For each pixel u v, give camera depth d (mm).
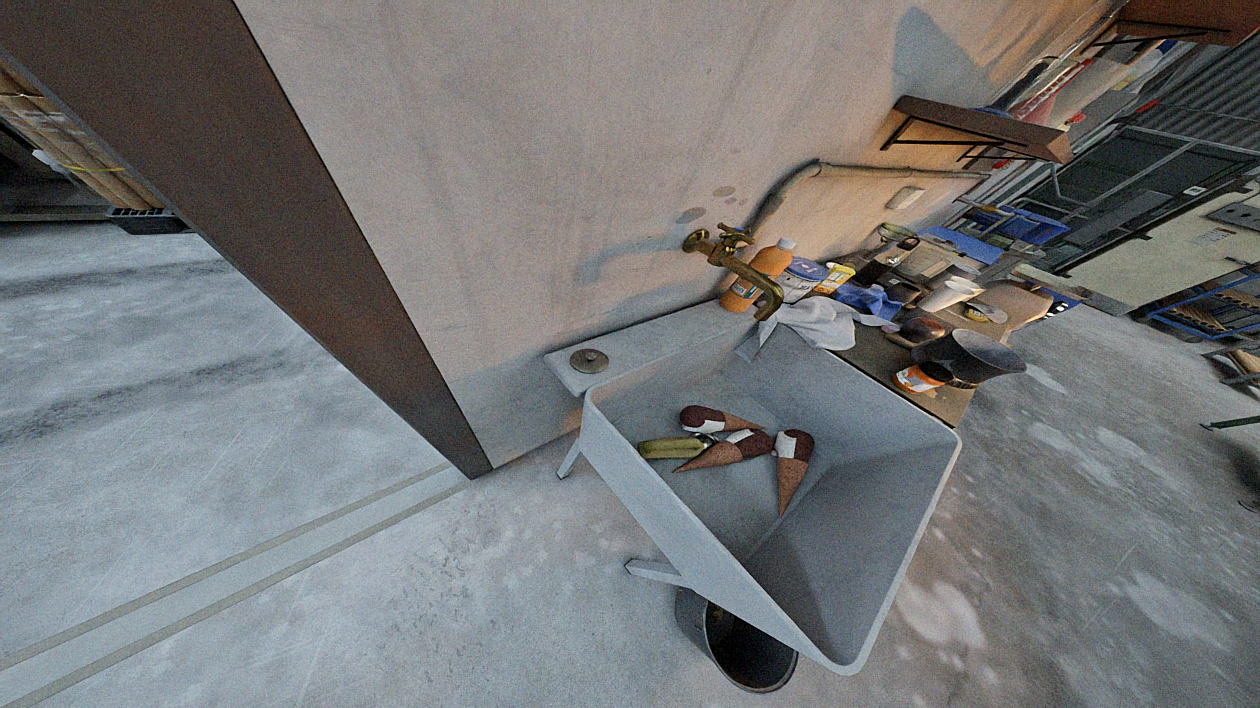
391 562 870
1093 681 1000
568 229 353
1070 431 1960
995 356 693
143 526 824
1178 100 3687
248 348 1253
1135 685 1016
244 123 165
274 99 164
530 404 758
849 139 522
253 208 195
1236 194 3073
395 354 368
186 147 162
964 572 1174
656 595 936
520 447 1052
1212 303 4094
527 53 205
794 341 766
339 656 732
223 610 747
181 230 1651
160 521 837
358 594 812
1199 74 3545
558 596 889
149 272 1428
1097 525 1462
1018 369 637
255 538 850
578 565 951
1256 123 3446
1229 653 1152
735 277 790
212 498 893
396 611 803
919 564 1162
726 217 518
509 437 890
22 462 868
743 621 897
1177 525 1563
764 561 579
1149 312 3833
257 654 710
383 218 241
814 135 458
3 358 1048
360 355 340
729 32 265
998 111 469
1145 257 3581
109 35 128
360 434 1100
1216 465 2010
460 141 226
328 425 1100
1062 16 565
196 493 894
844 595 405
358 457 1046
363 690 703
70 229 1520
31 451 889
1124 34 780
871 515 529
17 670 636
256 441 1020
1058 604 1157
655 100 280
